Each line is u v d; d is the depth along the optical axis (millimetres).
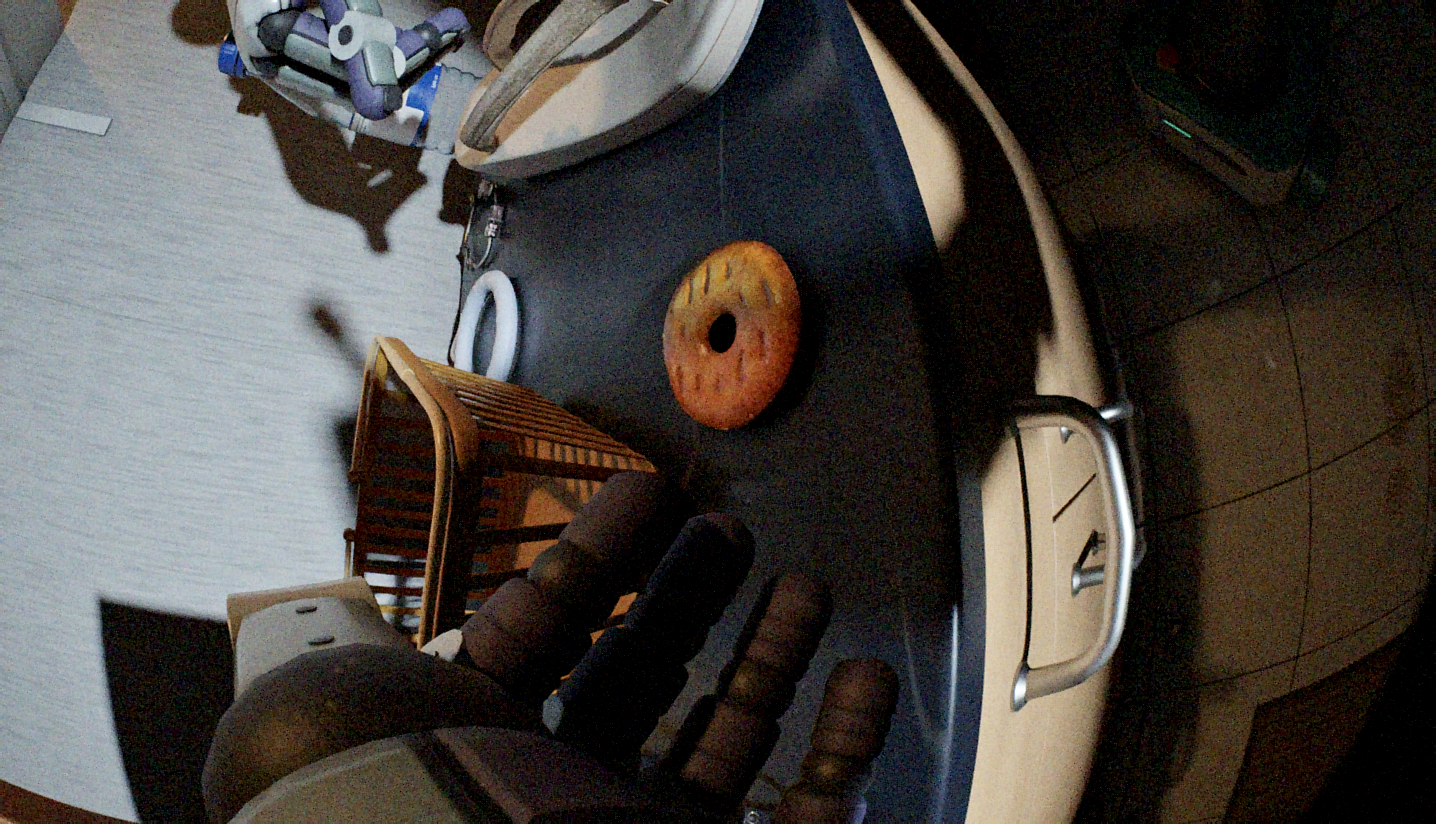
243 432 293
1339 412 196
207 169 326
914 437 102
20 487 181
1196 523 397
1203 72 330
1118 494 113
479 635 59
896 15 275
